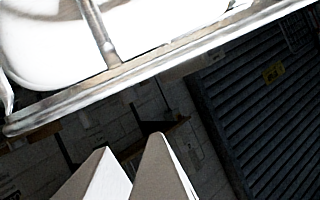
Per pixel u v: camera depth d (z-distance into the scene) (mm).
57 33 923
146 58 889
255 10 920
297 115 6005
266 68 5792
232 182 4767
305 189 5628
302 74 6423
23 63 987
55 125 3126
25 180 3231
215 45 902
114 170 84
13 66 1111
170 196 66
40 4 906
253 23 910
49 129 3103
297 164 5665
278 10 917
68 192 75
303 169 5734
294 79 6219
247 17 913
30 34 926
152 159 75
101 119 3843
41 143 3400
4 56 1042
